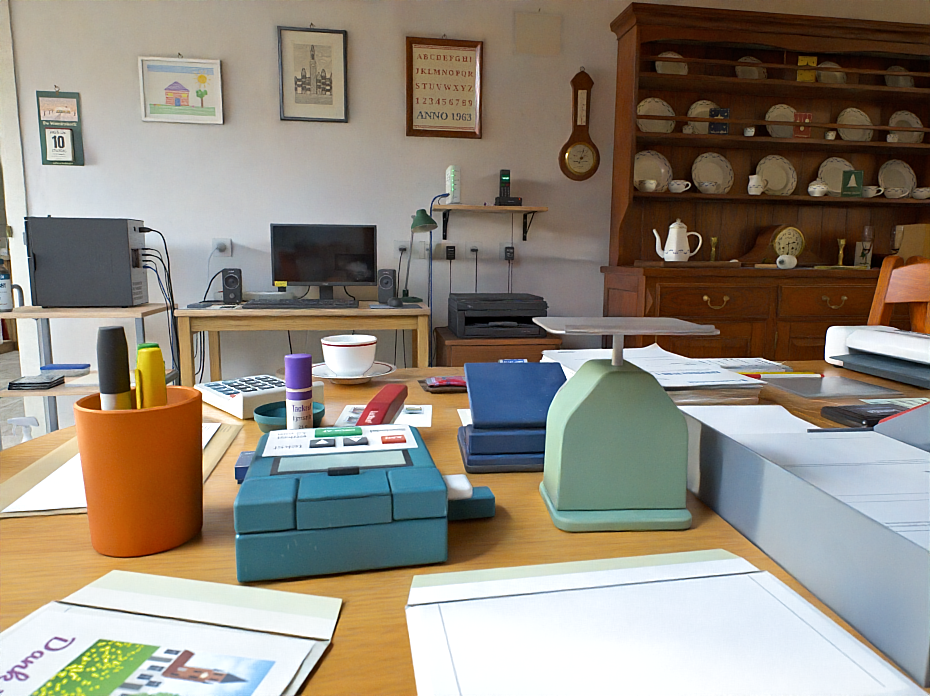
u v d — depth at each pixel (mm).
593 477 432
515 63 2897
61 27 2596
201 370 2878
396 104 2842
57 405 2804
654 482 435
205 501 470
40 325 2746
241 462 511
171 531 391
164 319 2821
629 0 2936
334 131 2818
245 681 266
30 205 2672
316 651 289
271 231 2624
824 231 3223
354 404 776
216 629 304
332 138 2821
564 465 429
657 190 2997
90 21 2609
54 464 543
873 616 302
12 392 2282
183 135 2725
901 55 3184
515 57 2893
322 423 688
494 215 2983
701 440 479
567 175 2987
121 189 2718
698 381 798
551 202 3016
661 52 2962
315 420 648
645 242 3084
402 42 2808
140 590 343
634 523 424
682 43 3003
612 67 2968
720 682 269
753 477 407
